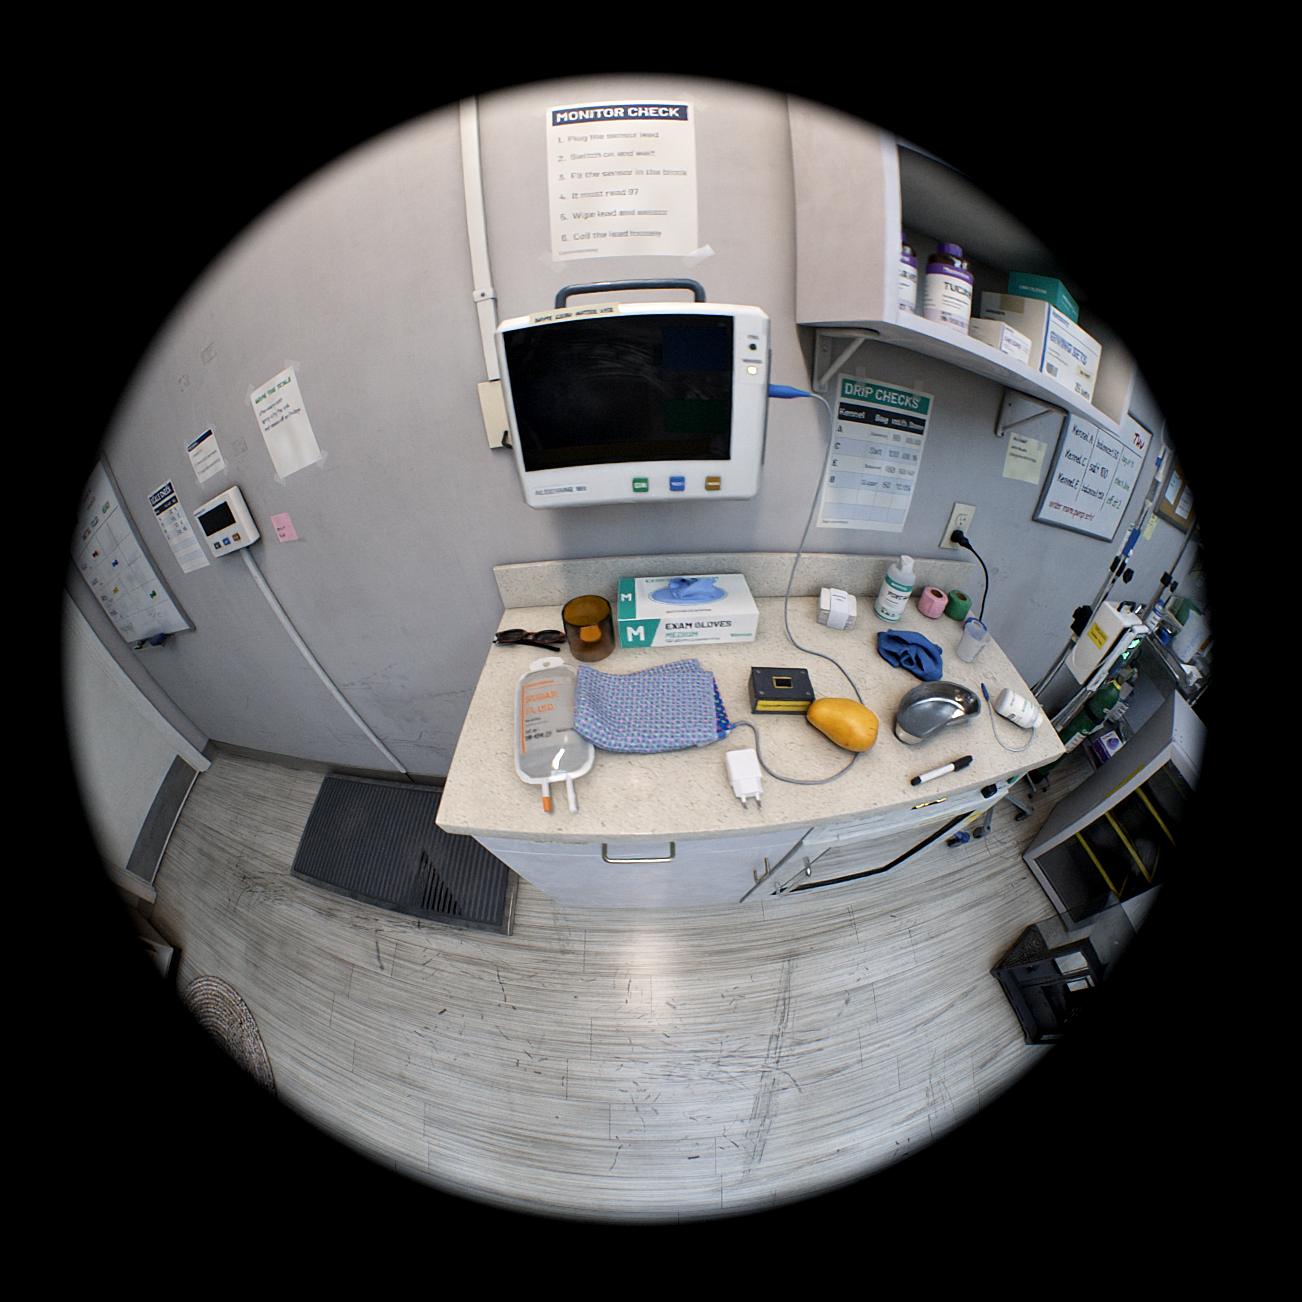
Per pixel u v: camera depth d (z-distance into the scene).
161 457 0.404
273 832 1.196
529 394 0.363
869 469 0.584
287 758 1.439
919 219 0.211
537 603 0.779
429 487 0.613
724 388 0.360
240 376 0.368
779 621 0.712
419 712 1.091
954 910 0.892
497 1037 0.752
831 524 0.666
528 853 0.596
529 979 0.914
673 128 0.197
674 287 0.308
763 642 0.673
